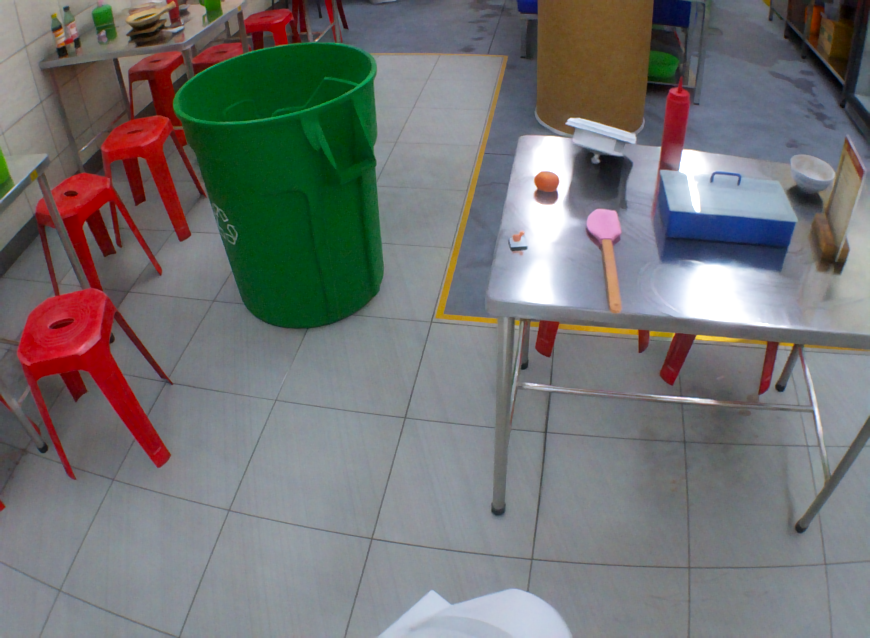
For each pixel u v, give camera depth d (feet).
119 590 4.670
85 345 4.899
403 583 4.790
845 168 3.539
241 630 4.461
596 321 3.534
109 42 8.389
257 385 6.480
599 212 4.097
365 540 5.106
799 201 4.206
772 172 4.516
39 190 8.905
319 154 5.739
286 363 6.700
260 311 7.051
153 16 8.198
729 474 5.298
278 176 5.719
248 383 6.504
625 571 4.713
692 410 5.901
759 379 6.105
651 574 4.660
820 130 10.337
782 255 3.745
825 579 4.318
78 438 5.957
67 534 5.067
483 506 5.307
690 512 5.059
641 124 10.240
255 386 6.470
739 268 3.671
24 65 8.050
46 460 5.722
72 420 6.143
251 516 5.301
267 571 4.885
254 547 5.062
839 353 6.258
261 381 6.520
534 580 4.739
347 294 6.975
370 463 5.709
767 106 11.057
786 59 13.186
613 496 5.274
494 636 1.155
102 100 10.200
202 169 6.097
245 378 6.558
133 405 5.379
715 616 4.281
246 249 6.427
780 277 3.586
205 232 8.643
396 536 5.126
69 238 6.132
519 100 11.234
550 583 4.705
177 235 8.453
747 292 3.504
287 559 4.975
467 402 6.194
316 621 4.539
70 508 5.293
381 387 6.394
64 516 5.218
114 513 5.282
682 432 5.716
